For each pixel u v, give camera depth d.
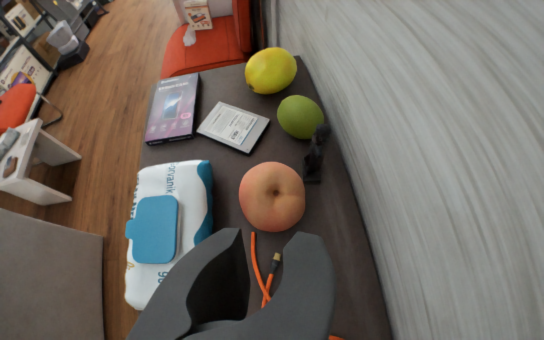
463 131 0.102
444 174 0.123
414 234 0.166
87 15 2.004
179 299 0.078
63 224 1.113
